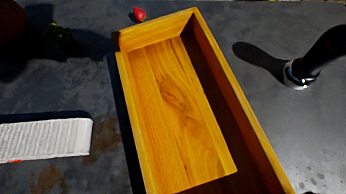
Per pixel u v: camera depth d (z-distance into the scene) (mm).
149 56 277
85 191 221
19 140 212
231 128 223
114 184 221
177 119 234
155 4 336
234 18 305
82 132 216
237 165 207
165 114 238
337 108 231
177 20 256
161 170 212
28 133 216
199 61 265
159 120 236
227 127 224
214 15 311
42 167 237
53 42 297
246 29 293
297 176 206
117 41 241
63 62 302
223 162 209
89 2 355
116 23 326
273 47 276
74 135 212
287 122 230
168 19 249
